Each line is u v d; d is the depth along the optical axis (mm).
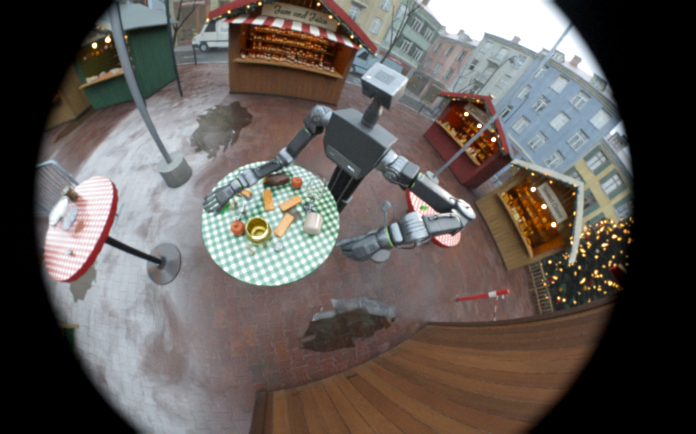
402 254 2069
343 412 513
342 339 1251
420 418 322
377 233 373
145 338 551
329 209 806
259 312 1175
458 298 1859
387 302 1612
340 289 1552
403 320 1524
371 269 1797
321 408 569
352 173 669
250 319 1108
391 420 372
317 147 2760
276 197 740
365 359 1170
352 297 1539
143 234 1019
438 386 508
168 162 1272
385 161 534
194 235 1301
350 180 928
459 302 1891
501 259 3172
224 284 1190
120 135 1324
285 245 630
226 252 525
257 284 507
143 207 1141
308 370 987
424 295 1799
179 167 1355
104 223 295
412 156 4056
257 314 1158
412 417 348
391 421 365
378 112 481
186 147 1811
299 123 3059
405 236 324
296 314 1277
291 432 347
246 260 540
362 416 453
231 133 2283
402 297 1698
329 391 764
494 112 2724
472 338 819
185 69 3578
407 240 317
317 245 678
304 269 601
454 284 2068
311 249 659
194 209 1437
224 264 498
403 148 4131
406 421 334
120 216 929
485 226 3734
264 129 2599
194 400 444
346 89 6094
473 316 1801
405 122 6061
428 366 761
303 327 1224
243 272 511
